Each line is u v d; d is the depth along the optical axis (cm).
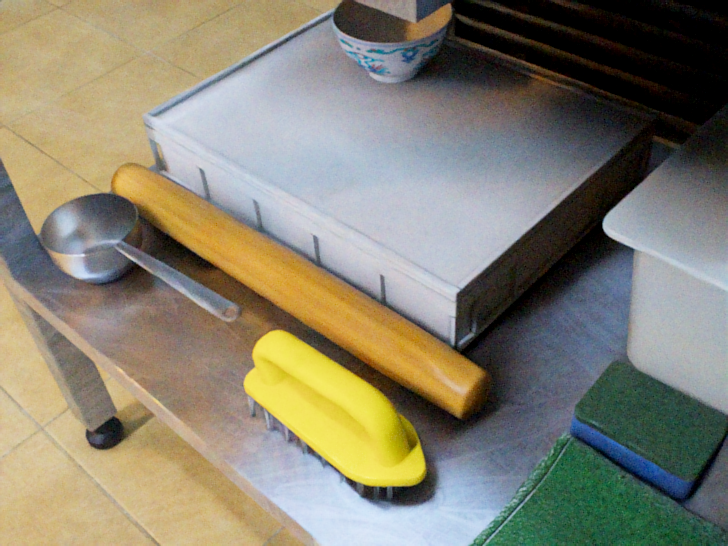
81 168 142.5
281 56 89.1
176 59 166.3
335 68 86.6
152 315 74.1
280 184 73.5
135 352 71.1
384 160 74.9
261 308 73.7
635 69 119.1
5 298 121.1
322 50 89.4
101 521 94.2
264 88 84.8
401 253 66.1
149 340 72.0
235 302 74.5
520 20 97.4
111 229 81.0
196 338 71.8
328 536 57.8
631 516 55.2
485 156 74.3
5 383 109.7
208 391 67.6
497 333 69.7
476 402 61.6
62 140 148.9
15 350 113.7
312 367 57.6
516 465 60.7
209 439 64.2
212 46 169.0
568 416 63.4
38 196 137.8
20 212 76.1
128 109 154.5
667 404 59.6
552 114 78.1
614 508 55.8
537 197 69.8
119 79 162.4
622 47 88.9
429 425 63.7
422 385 62.6
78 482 98.1
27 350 113.6
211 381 68.3
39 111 156.2
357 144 76.9
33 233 78.2
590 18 90.8
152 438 101.8
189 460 99.2
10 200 74.7
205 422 65.4
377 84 83.9
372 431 55.2
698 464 56.1
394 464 57.1
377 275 68.2
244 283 73.6
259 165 75.7
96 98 158.1
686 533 53.4
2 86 163.7
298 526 59.0
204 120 81.5
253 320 72.8
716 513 57.0
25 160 145.3
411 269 64.2
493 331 69.9
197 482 97.0
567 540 55.0
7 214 75.2
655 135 92.5
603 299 71.6
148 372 69.4
